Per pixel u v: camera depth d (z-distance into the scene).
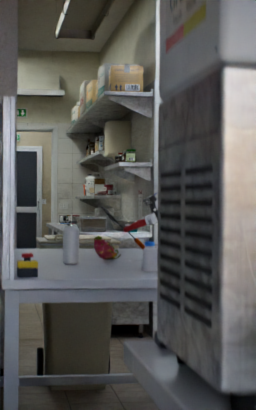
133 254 4.375
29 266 3.025
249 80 1.004
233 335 1.002
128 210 9.103
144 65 8.234
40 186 15.643
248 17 1.004
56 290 2.964
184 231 1.188
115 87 7.738
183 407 1.073
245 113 1.003
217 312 1.007
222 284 1.001
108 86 8.139
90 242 5.456
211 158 1.040
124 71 7.742
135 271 3.314
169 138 1.297
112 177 10.405
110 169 8.434
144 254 3.345
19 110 11.802
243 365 1.003
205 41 1.074
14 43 6.114
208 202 1.050
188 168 1.162
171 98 1.287
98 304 5.512
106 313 5.522
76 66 11.947
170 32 1.291
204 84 1.078
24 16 9.697
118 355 6.775
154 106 7.618
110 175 10.593
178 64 1.235
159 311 1.368
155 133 7.613
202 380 1.232
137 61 8.654
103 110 8.877
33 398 5.282
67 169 11.919
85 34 8.739
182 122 1.206
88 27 8.611
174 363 1.360
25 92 11.439
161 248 1.355
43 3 9.052
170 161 1.288
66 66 11.930
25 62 11.858
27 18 9.802
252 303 1.004
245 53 1.003
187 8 1.175
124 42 9.567
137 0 8.681
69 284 2.961
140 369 1.388
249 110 1.004
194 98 1.133
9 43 6.109
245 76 1.003
